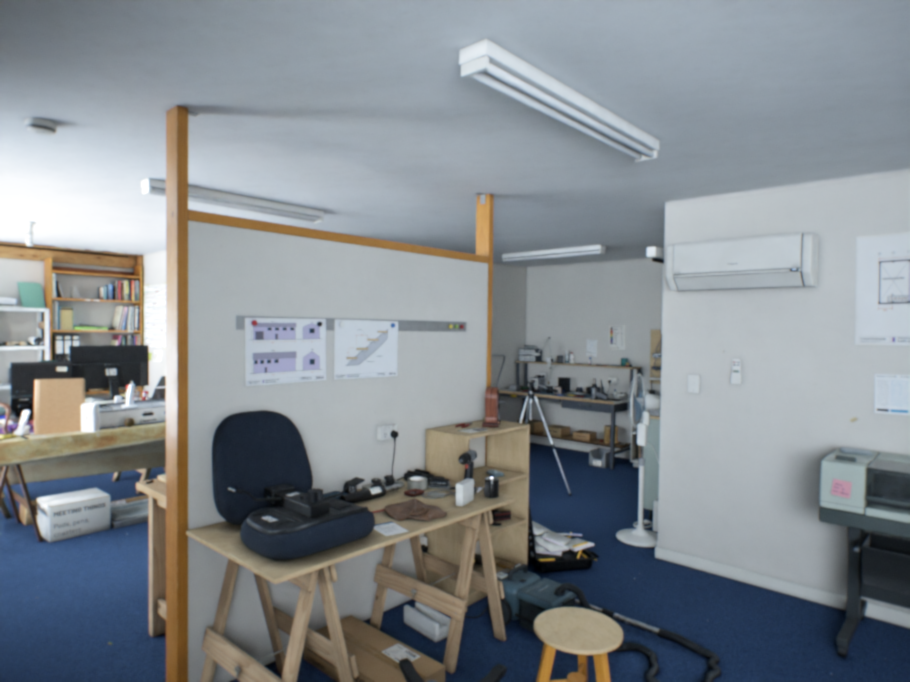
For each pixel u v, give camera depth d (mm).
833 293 3323
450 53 1863
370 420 3100
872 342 3200
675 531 3944
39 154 3033
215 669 2361
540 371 7987
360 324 3028
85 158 3095
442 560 3128
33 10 1640
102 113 2432
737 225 3659
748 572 3630
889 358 3156
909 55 1836
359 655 2579
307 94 2206
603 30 1708
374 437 3124
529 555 3699
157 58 1924
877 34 1710
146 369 5548
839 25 1663
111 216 4742
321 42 1802
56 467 4823
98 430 4376
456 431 3327
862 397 3238
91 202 4209
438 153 2926
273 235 2653
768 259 3356
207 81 2100
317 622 2890
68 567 3737
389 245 3157
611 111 2337
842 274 3293
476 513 2665
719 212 3730
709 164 3055
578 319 7586
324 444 2890
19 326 6544
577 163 3069
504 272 7755
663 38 1750
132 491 5462
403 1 1570
